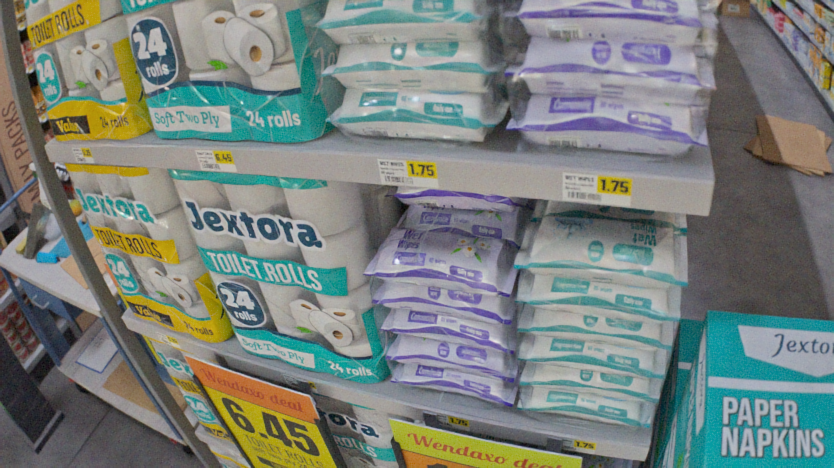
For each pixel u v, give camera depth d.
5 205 1.790
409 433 0.815
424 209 0.794
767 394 0.505
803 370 0.517
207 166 0.703
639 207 0.518
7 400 1.733
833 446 0.419
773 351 0.552
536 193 0.552
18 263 1.689
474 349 0.785
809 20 4.206
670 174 0.495
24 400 1.848
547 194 0.548
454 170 0.571
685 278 0.575
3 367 1.738
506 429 0.801
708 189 0.480
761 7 6.279
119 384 1.997
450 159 0.568
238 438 1.107
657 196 0.504
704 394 0.545
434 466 0.853
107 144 0.775
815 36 4.082
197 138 0.716
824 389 0.485
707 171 0.492
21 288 2.161
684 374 0.846
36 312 2.009
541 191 0.548
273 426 0.988
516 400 0.835
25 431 1.818
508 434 0.807
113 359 2.150
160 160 0.735
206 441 1.352
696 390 0.603
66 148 0.826
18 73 0.762
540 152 0.557
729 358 0.560
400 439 0.836
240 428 1.065
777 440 0.453
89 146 0.791
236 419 1.043
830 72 3.926
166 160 0.730
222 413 1.056
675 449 0.666
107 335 2.283
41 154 0.862
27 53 2.089
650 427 0.750
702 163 0.505
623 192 0.515
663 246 0.580
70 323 2.506
